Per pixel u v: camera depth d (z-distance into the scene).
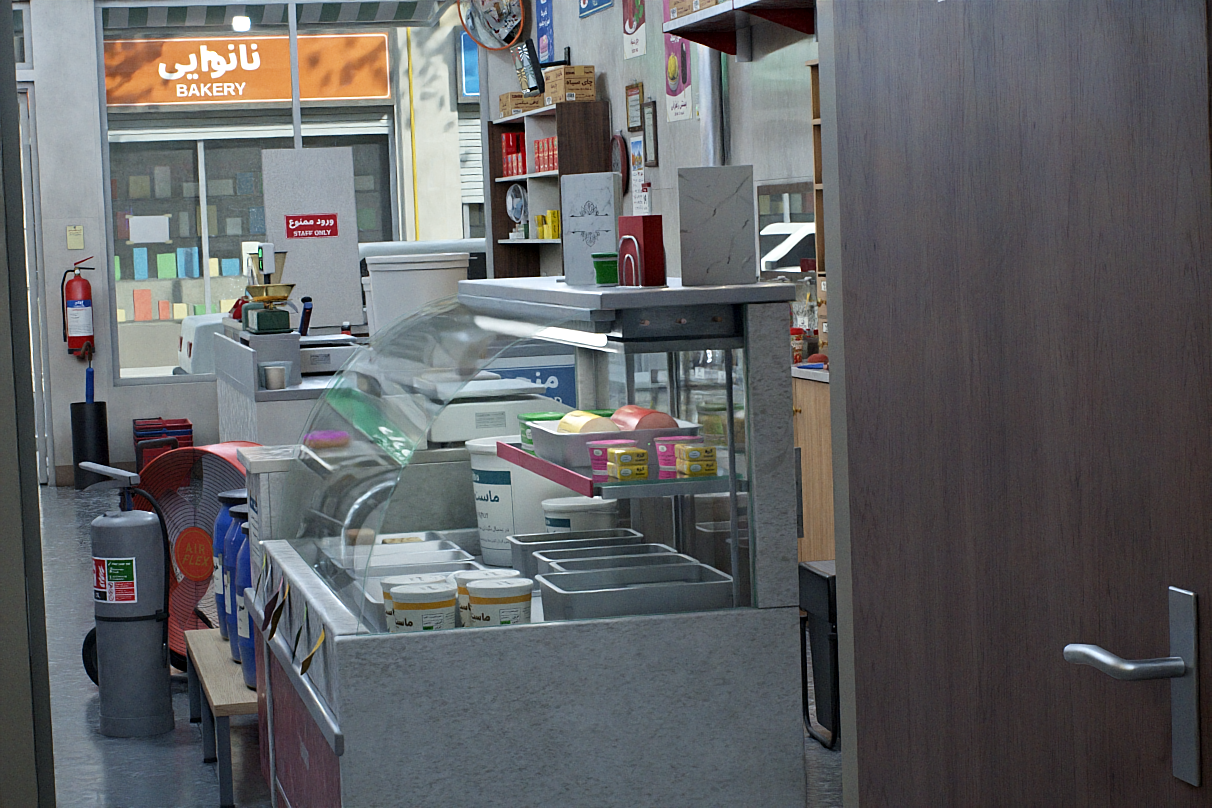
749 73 10.605
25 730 2.681
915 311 2.600
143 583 7.295
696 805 4.546
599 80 13.344
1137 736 2.122
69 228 14.826
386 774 4.425
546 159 13.673
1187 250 1.982
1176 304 2.006
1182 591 2.012
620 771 4.513
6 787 2.680
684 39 11.595
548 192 14.079
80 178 14.826
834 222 2.997
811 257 9.835
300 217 12.750
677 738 4.531
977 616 2.473
